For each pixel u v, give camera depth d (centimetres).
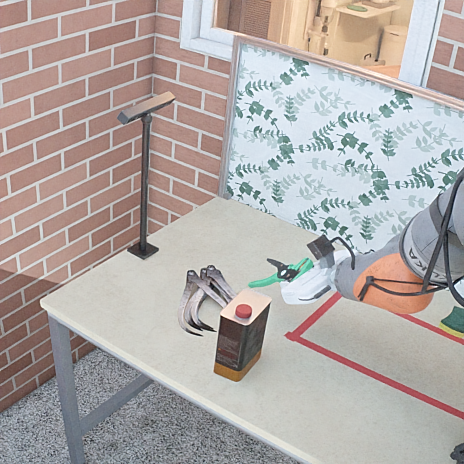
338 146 176.6
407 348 156.8
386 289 120.5
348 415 138.0
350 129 171.8
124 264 176.9
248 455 219.8
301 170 187.7
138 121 216.4
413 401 142.2
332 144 177.4
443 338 160.5
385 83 157.1
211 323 160.1
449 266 98.2
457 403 142.0
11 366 218.9
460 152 155.9
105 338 152.9
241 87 185.9
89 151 203.9
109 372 248.0
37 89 174.6
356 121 169.5
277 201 198.4
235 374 143.0
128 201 232.1
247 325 133.6
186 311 161.7
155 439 222.8
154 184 235.0
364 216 182.4
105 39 186.1
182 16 192.5
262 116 186.6
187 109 209.4
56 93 181.1
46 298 162.9
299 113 178.8
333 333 160.0
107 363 251.8
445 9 145.9
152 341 153.4
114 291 167.3
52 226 205.7
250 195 203.5
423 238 105.8
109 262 177.1
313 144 181.0
